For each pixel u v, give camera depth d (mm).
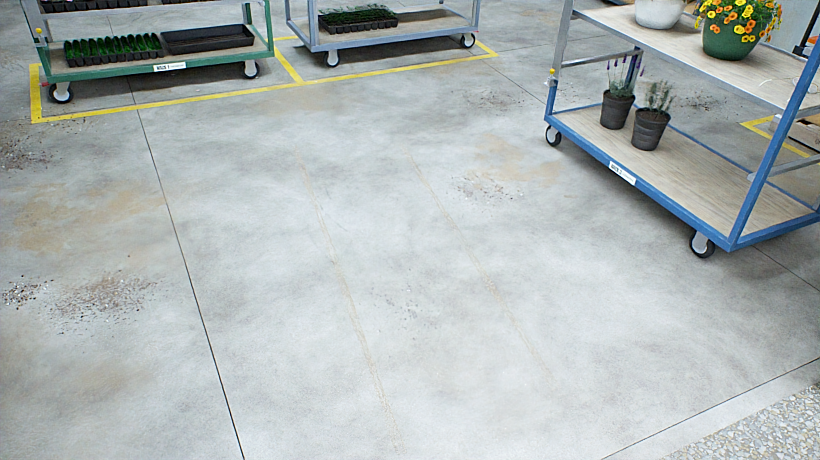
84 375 2122
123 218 2837
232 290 2487
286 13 4498
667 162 3098
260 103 3846
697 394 2176
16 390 2064
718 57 2661
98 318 2335
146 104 3756
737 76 2523
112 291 2453
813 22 3984
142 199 2963
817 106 2334
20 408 2010
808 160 2530
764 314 2520
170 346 2239
